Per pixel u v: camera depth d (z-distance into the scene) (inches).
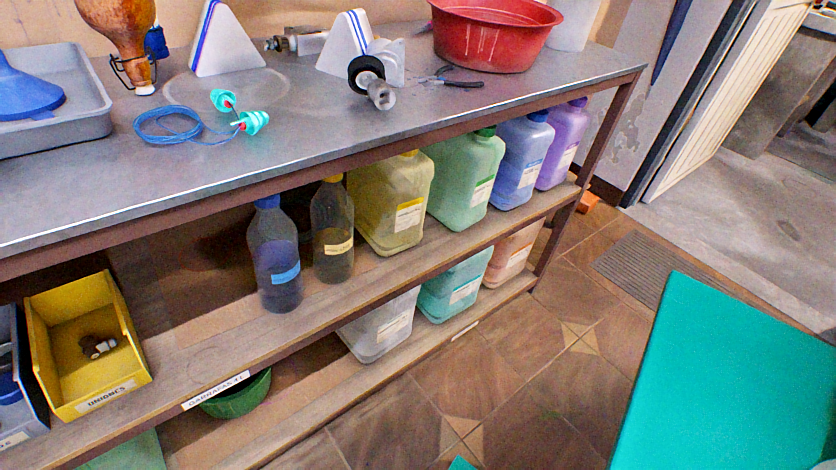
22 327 24.00
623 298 60.86
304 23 34.11
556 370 50.44
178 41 29.16
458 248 37.00
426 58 32.08
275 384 41.76
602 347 53.72
